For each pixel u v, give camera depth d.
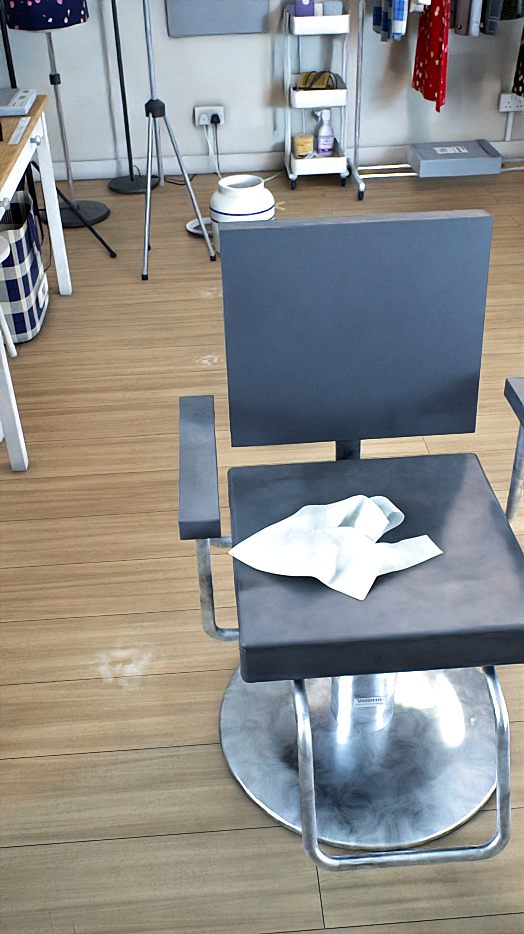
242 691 1.830
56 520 2.349
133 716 1.812
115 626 2.023
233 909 1.478
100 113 4.593
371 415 1.631
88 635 2.002
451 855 1.355
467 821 1.598
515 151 4.833
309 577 1.416
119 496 2.428
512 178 4.579
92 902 1.494
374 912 1.467
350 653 1.320
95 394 2.885
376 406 1.623
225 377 2.953
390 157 4.807
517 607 1.348
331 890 1.500
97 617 2.048
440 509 1.550
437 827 1.572
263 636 1.314
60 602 2.092
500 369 2.946
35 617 2.054
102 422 2.743
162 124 4.644
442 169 4.320
